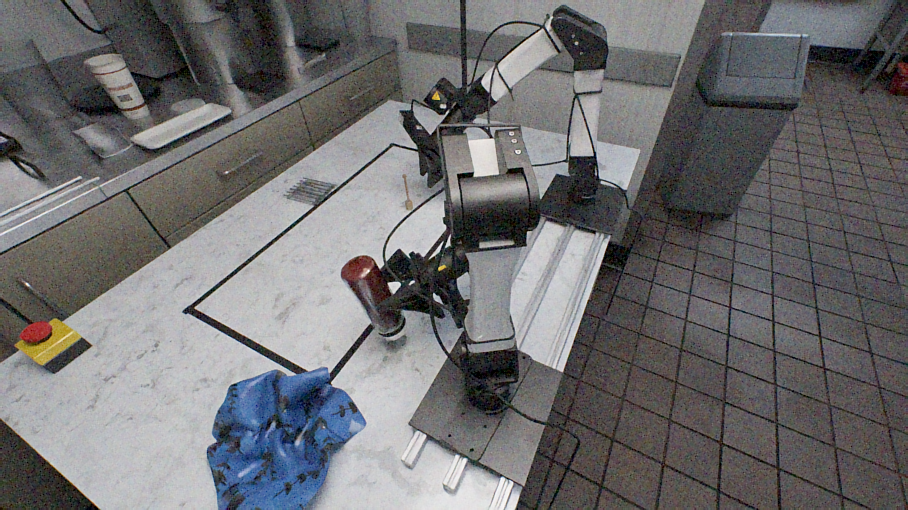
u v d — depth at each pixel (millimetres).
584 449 1312
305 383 613
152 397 707
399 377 718
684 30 1218
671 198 2139
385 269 690
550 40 758
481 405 619
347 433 640
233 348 775
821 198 2222
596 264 904
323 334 791
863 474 1236
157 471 618
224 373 736
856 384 1443
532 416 632
